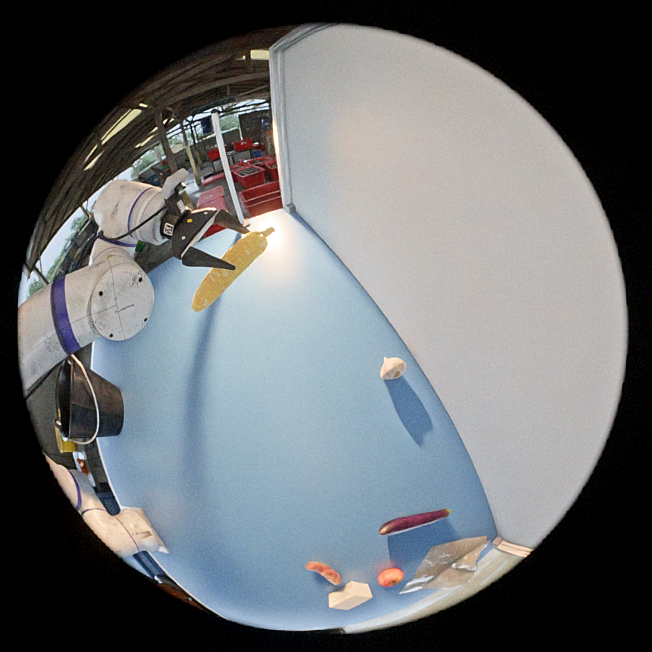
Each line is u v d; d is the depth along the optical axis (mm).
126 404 375
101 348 454
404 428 399
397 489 327
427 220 257
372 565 201
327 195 491
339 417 415
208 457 351
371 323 526
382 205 332
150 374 434
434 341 380
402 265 376
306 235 695
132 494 216
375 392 442
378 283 495
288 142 482
